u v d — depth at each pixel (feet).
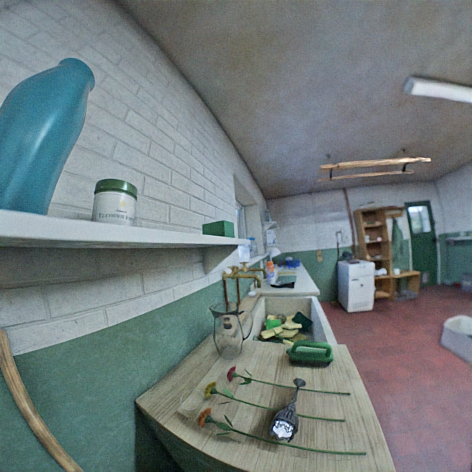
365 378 1.876
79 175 0.622
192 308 1.614
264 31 0.940
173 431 0.416
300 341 1.148
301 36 0.925
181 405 0.651
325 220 8.016
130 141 0.990
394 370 1.599
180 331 1.345
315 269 8.079
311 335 2.373
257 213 6.655
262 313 3.210
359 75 1.295
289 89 2.060
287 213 9.108
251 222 6.752
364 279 5.294
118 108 0.807
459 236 2.781
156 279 1.209
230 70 1.689
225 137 3.453
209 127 2.575
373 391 1.409
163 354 1.054
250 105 2.570
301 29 0.807
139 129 1.065
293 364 1.067
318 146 3.968
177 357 1.196
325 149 4.079
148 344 0.949
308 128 3.203
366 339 3.297
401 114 1.705
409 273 4.639
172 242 0.657
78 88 0.256
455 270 2.960
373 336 3.274
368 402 0.391
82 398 0.311
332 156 4.441
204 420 0.491
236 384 0.904
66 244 0.355
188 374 1.024
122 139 0.910
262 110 2.715
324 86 1.815
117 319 0.776
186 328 1.441
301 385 0.731
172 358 1.133
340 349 1.079
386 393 1.167
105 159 0.793
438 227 4.190
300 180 6.774
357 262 5.698
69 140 0.324
